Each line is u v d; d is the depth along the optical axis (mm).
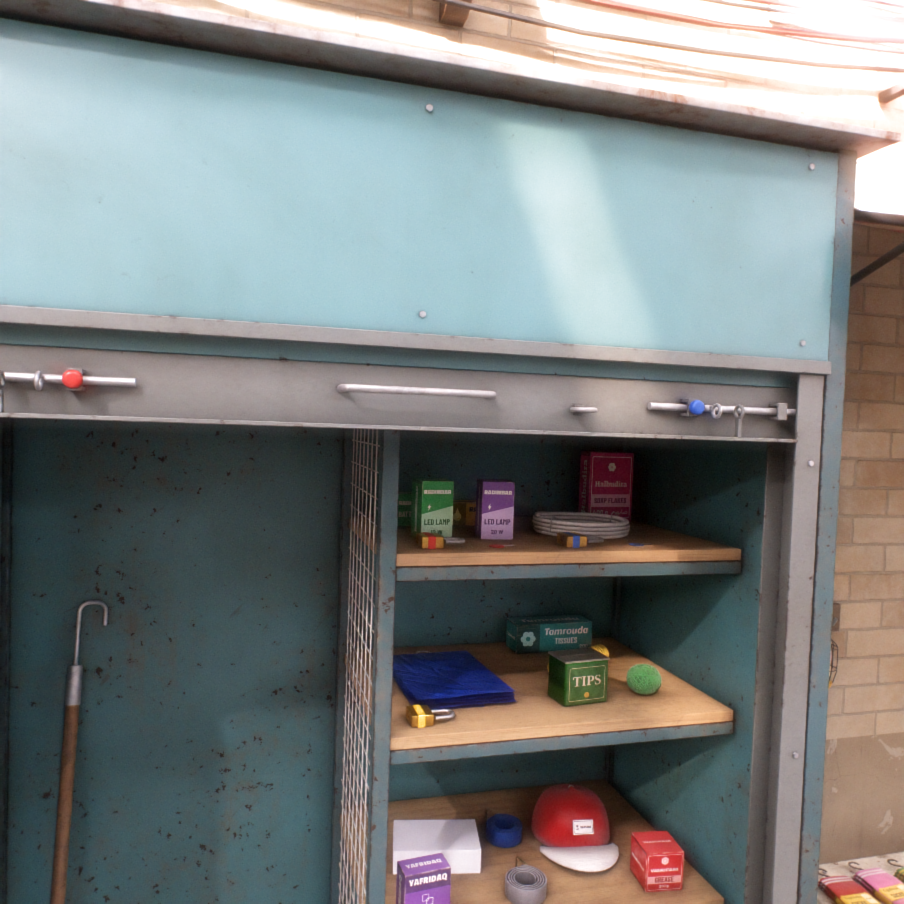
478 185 1085
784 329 1239
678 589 1701
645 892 1503
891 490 2246
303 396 1056
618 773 1946
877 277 2197
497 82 1060
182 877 1705
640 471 1876
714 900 1489
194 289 986
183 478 1668
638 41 1834
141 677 1663
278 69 1003
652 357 1164
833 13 1931
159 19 923
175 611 1676
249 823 1741
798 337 1247
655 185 1163
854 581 2223
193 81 975
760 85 2061
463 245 1083
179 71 969
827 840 2238
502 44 1856
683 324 1187
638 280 1162
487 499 1475
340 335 1032
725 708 1488
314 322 1030
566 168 1121
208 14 925
